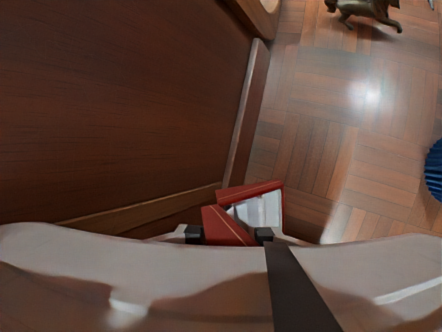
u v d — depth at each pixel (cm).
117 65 12.4
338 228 29.6
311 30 29.4
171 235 9.9
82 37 9.5
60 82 9.4
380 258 5.5
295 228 33.1
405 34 22.0
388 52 23.9
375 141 26.4
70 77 9.8
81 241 6.2
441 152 18.9
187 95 19.8
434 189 20.5
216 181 30.2
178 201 22.5
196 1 16.4
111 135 13.7
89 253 5.5
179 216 24.1
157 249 6.5
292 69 31.7
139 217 17.7
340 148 29.1
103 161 13.6
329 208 30.3
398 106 24.2
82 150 11.9
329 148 29.9
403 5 21.1
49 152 9.9
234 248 7.1
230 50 24.0
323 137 30.2
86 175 12.6
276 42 32.5
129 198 16.7
